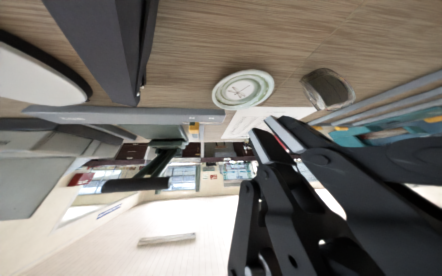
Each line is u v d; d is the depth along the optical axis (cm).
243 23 8.9
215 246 192.1
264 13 8.4
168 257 172.5
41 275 150.3
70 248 199.8
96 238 225.8
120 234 236.4
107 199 455.0
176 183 521.1
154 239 211.6
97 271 153.2
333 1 7.9
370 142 35.8
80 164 32.2
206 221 277.9
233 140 53.6
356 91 18.4
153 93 17.1
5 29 8.8
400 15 8.8
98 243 210.5
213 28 9.2
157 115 19.8
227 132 38.9
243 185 6.0
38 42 9.8
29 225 158.4
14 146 19.2
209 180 539.2
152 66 12.5
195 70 13.2
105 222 284.8
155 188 20.3
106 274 148.4
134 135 37.7
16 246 147.4
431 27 9.7
